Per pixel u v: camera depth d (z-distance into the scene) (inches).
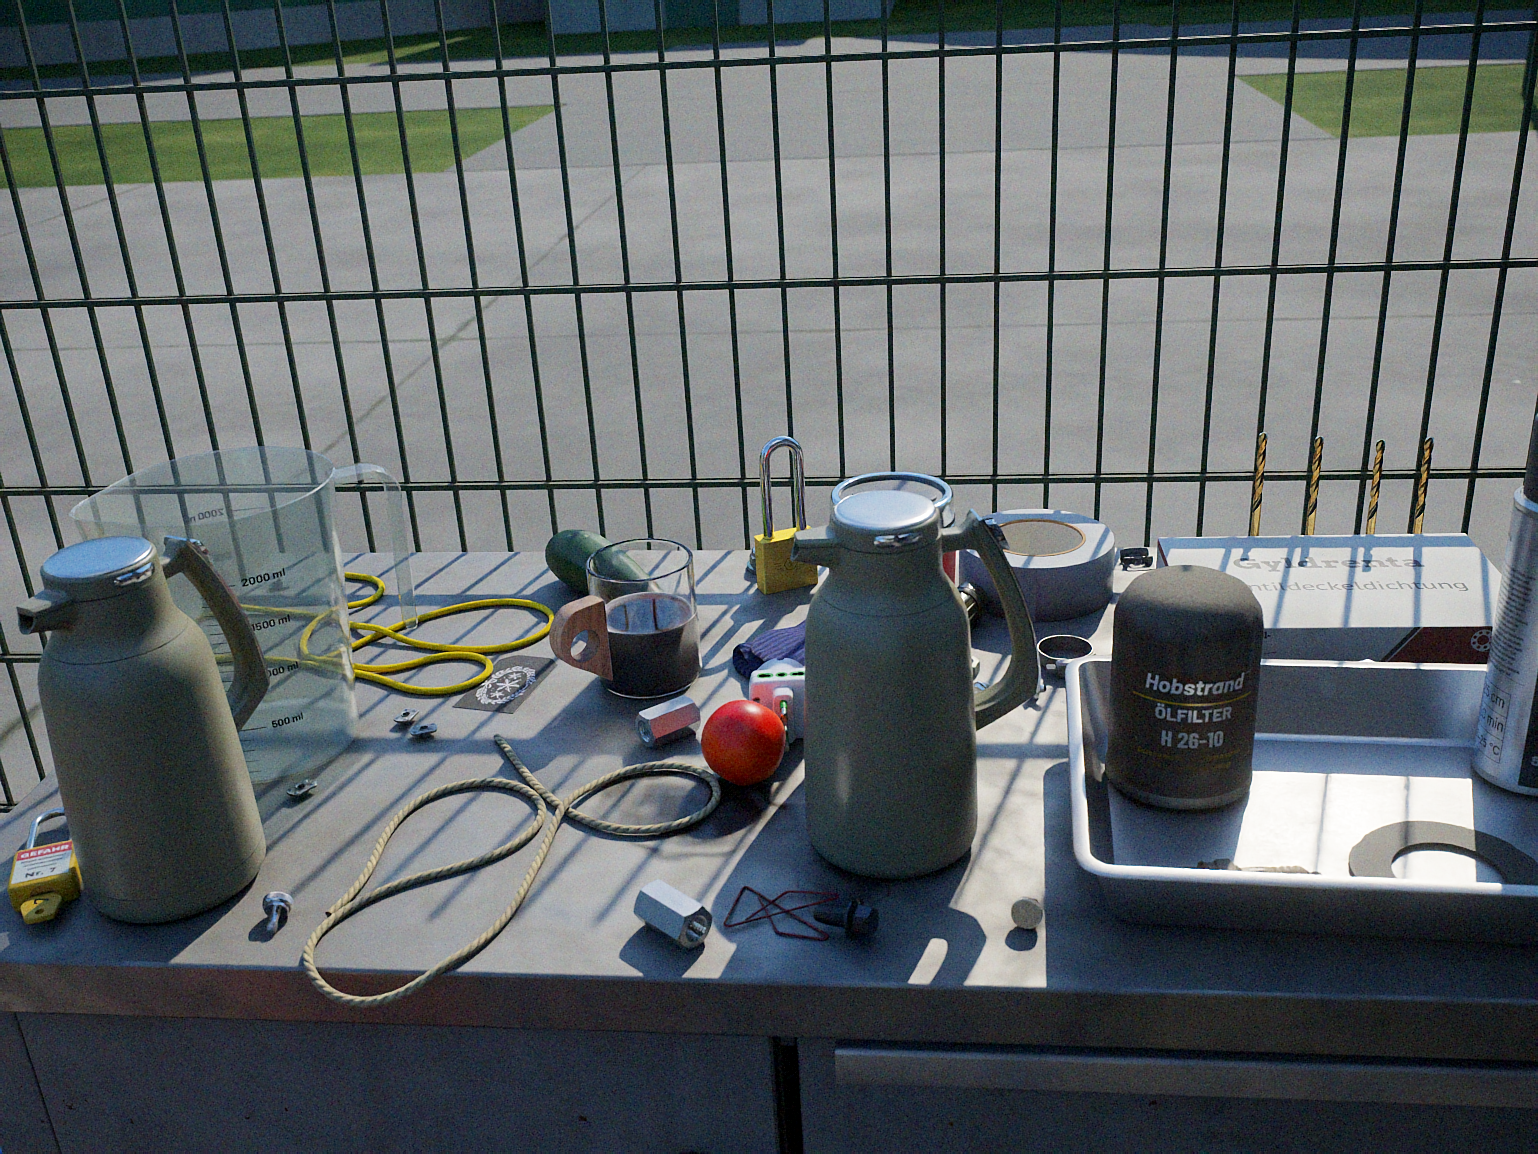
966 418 172.66
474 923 34.44
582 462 165.69
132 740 33.01
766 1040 34.48
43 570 32.61
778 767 40.00
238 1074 36.68
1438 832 35.33
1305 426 163.97
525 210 313.39
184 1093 37.14
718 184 330.57
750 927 33.76
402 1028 35.50
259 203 56.39
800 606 49.15
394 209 323.03
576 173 355.70
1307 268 53.10
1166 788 36.56
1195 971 31.60
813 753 34.72
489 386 58.45
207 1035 36.25
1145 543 58.27
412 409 187.41
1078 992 31.30
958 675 33.52
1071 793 34.54
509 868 36.37
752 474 159.28
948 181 318.54
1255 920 32.38
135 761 33.18
